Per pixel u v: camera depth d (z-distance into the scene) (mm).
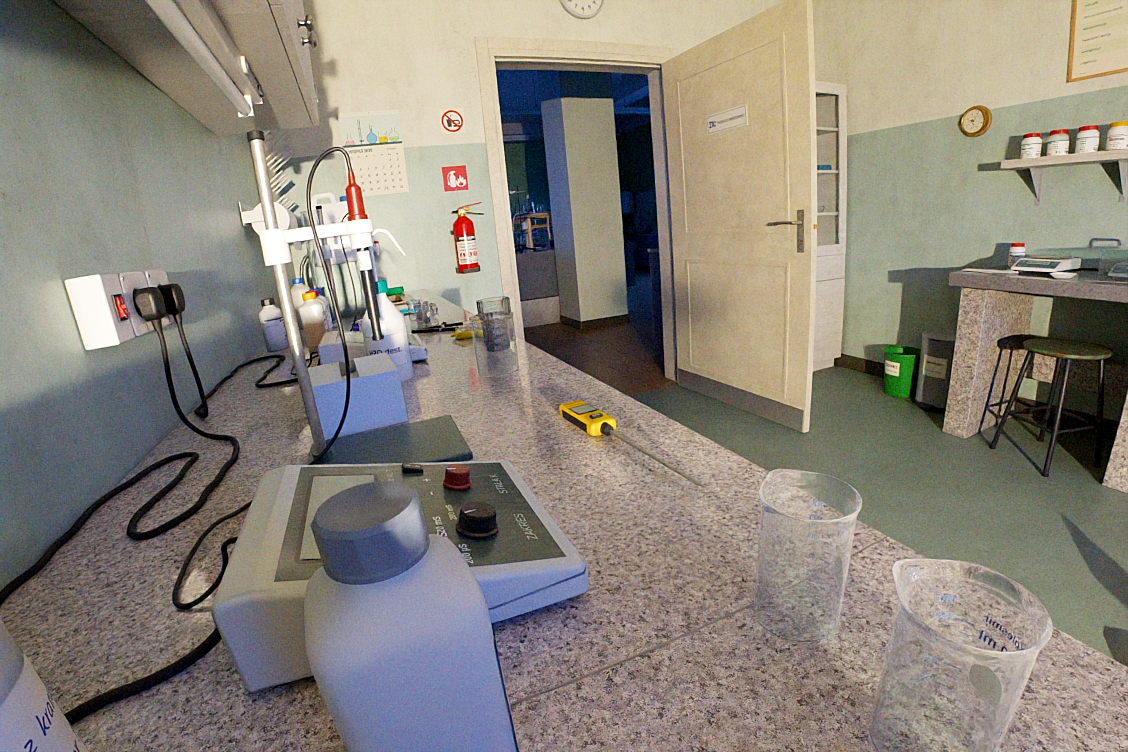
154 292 581
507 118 11101
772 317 2500
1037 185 2064
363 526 141
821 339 3302
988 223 2335
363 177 2384
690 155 2769
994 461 1959
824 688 217
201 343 904
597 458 491
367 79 2275
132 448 574
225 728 219
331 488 339
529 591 278
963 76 2261
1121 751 160
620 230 5437
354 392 606
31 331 416
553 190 5506
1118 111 1723
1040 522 1526
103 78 616
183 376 787
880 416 2562
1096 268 1906
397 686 140
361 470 376
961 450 2092
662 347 3868
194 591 326
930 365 2499
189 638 280
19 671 129
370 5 2185
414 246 2574
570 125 4937
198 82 839
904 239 2809
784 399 2539
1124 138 1652
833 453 2228
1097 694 185
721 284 2795
